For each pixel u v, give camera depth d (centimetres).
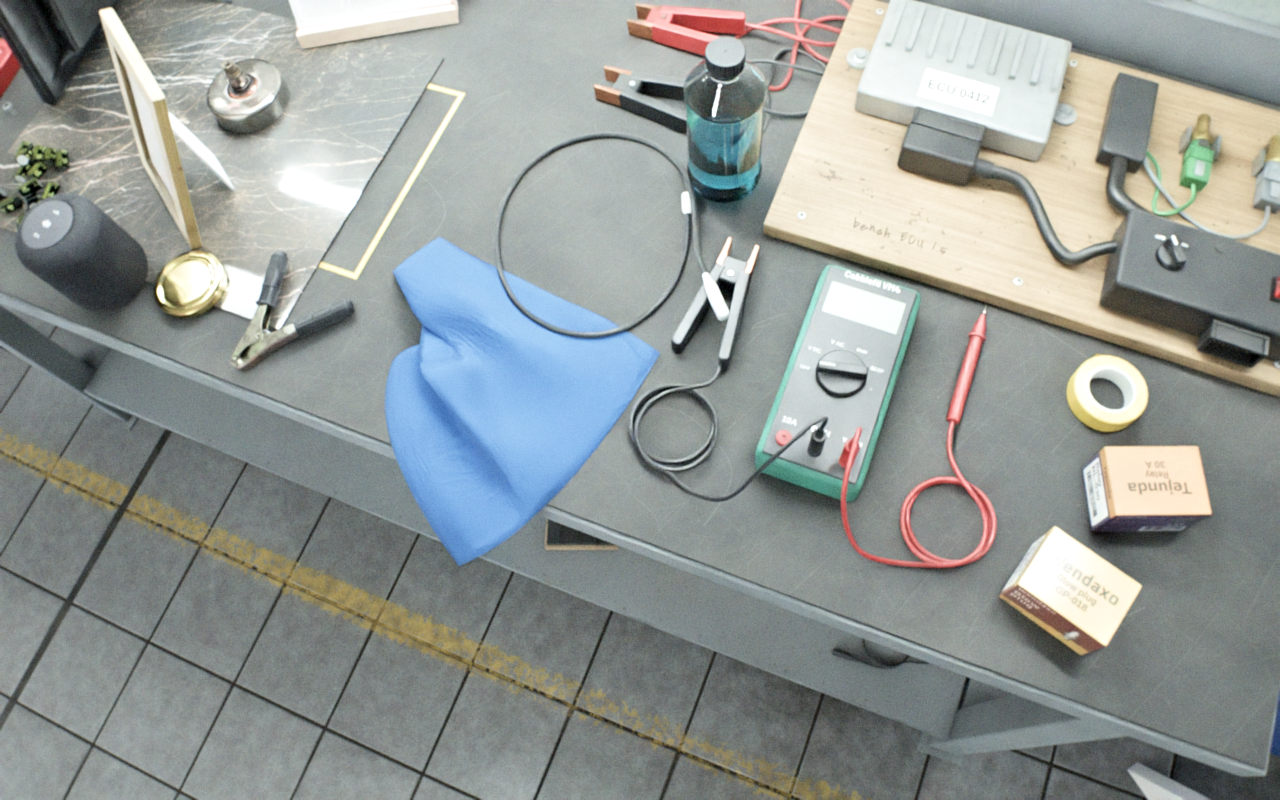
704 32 95.0
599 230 86.3
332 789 153.1
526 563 149.9
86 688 162.3
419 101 94.0
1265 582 69.7
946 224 82.1
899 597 71.4
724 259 81.8
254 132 93.5
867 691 138.6
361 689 159.4
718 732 152.8
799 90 91.2
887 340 75.4
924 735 149.7
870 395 73.6
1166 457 69.1
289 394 81.9
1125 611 64.9
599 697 156.3
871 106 85.9
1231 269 73.9
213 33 99.7
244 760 155.8
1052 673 68.3
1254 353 71.9
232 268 87.1
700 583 146.7
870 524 73.8
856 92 88.5
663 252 84.9
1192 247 74.9
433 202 88.9
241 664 162.4
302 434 161.5
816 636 142.3
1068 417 76.1
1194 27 83.4
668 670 157.3
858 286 77.5
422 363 79.4
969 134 81.8
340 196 89.5
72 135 95.4
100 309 84.2
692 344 81.1
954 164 81.1
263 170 91.5
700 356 80.6
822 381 73.7
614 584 147.6
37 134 95.9
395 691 158.9
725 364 78.9
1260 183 80.4
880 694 138.2
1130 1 83.8
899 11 87.2
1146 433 75.1
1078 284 78.9
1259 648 67.8
